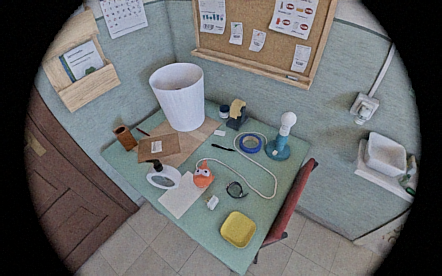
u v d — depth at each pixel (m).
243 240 0.592
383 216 0.871
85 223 1.021
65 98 0.620
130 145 0.859
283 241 1.241
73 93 0.640
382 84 0.530
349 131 0.720
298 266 1.124
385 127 0.609
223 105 0.998
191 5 0.770
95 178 0.947
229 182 0.704
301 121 0.843
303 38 0.585
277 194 0.706
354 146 0.748
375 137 0.640
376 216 0.906
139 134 0.949
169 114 0.849
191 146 0.879
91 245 1.125
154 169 0.646
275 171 0.778
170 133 0.942
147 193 0.720
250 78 0.859
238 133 0.937
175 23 0.897
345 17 0.476
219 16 0.725
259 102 0.922
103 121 0.869
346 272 1.061
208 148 0.873
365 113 0.549
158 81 0.862
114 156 0.851
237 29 0.720
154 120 1.022
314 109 0.761
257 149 0.832
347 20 0.479
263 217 0.647
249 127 0.966
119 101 0.898
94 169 0.919
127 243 1.241
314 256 1.158
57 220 0.829
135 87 0.942
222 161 0.819
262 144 0.883
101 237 1.186
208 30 0.791
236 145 0.882
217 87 1.035
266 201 0.688
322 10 0.499
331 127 0.764
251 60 0.782
